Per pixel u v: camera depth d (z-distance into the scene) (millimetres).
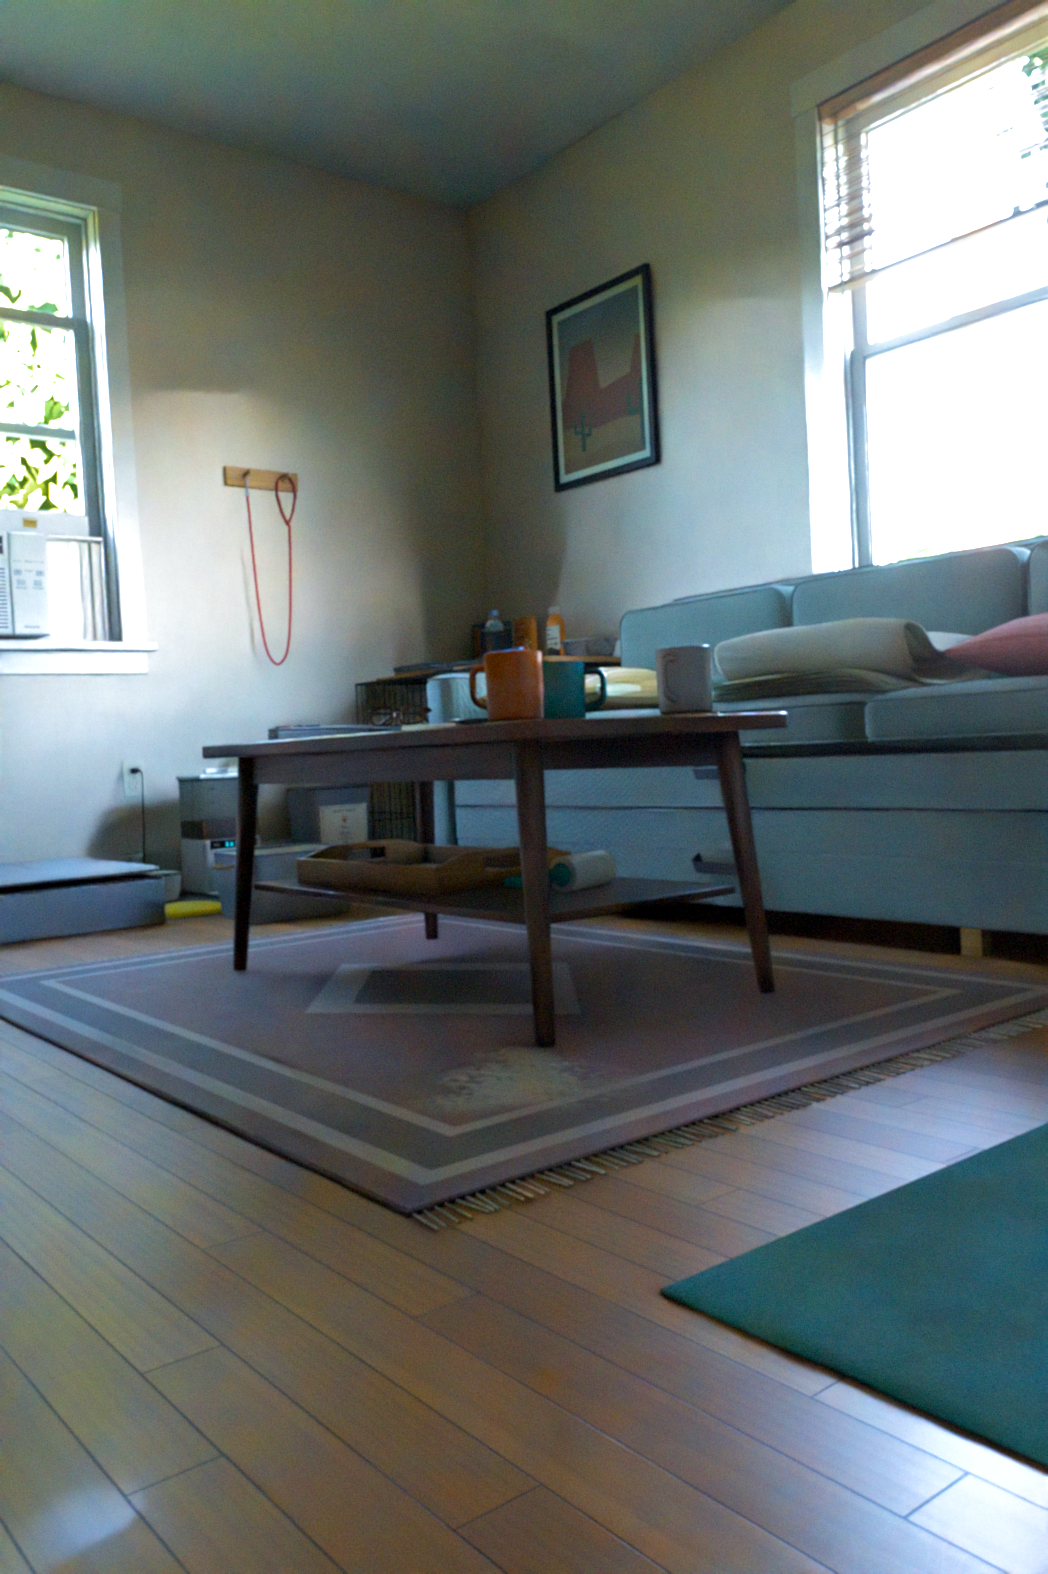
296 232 4191
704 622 3256
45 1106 1454
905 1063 1449
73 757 3724
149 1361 817
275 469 4139
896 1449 674
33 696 3653
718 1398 736
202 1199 1116
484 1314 861
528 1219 1030
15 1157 1266
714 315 3711
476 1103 1355
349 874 2106
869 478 3406
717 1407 726
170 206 3917
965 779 2042
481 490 4665
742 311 3625
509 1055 1561
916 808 2117
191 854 3718
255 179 4098
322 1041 1690
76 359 3808
